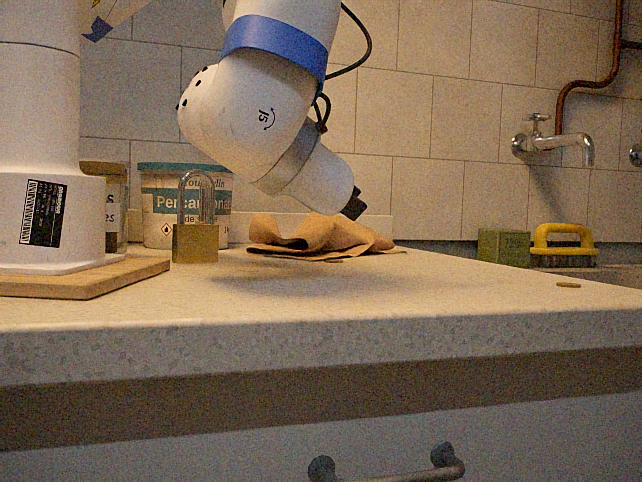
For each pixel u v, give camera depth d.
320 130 0.535
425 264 0.760
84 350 0.359
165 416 0.408
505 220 1.212
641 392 0.553
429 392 0.476
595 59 1.257
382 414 0.464
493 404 0.498
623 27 1.275
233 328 0.388
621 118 1.292
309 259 0.751
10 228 0.463
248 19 0.443
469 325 0.448
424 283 0.583
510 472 0.509
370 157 1.102
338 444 0.453
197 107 0.484
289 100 0.459
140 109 0.963
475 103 1.168
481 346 0.453
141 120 0.964
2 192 0.460
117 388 0.396
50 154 0.492
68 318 0.367
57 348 0.354
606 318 0.492
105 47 0.938
